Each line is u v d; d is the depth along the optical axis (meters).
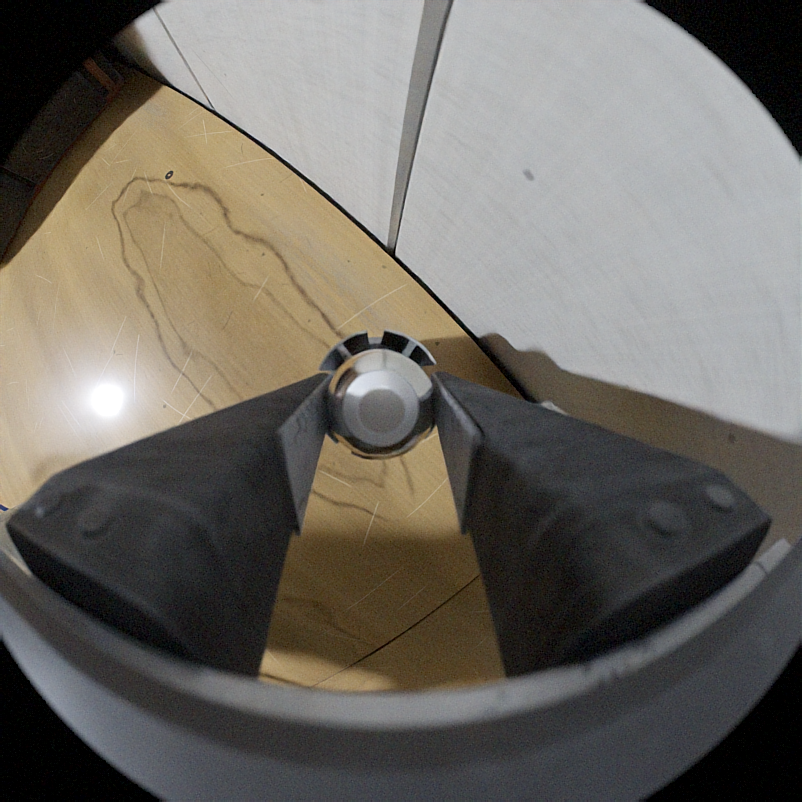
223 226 0.163
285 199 0.165
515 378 0.188
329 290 0.173
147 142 0.145
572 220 0.060
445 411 0.073
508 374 0.193
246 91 0.100
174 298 0.164
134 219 0.154
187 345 0.168
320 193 0.179
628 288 0.061
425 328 0.179
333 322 0.175
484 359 0.183
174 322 0.166
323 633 0.192
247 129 0.154
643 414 0.093
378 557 0.189
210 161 0.156
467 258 0.117
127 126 0.137
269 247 0.167
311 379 0.086
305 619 0.190
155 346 0.166
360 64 0.053
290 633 0.191
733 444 0.056
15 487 0.155
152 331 0.165
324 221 0.169
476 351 0.183
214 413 0.054
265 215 0.165
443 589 0.195
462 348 0.182
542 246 0.077
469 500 0.054
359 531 0.187
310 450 0.066
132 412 0.168
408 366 0.076
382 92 0.061
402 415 0.071
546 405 0.178
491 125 0.052
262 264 0.168
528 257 0.086
